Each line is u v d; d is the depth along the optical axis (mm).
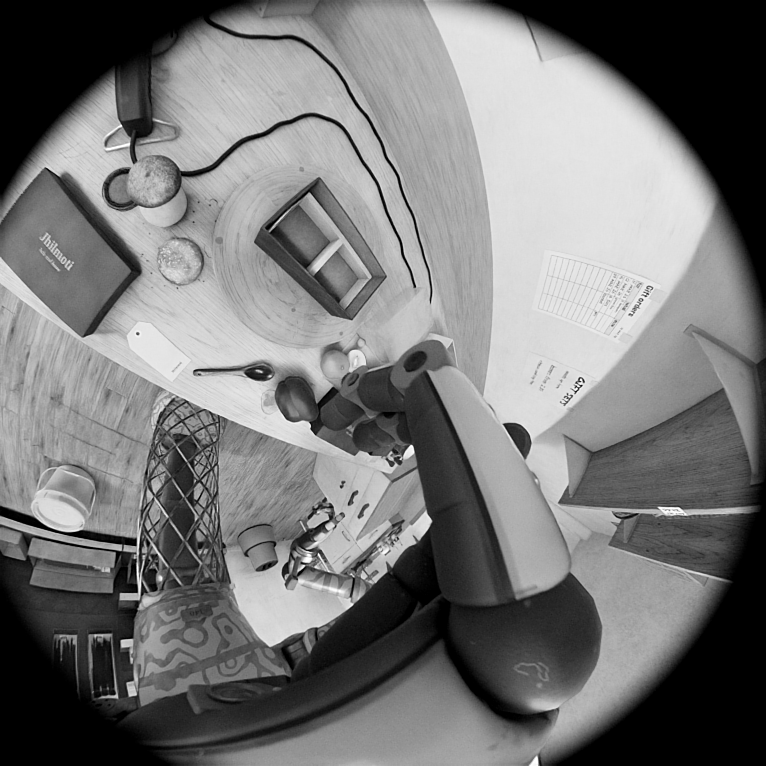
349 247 225
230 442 1032
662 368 118
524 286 289
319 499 2050
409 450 671
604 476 295
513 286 310
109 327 114
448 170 190
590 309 200
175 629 105
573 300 219
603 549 565
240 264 179
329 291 272
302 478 1663
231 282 183
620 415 256
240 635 161
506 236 233
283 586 1412
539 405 533
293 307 253
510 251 252
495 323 438
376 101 116
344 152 172
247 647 146
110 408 480
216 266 162
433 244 366
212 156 93
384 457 744
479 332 516
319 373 374
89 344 100
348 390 53
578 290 198
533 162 101
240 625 183
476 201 214
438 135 140
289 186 156
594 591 404
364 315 342
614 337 186
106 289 87
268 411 336
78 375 329
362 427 63
